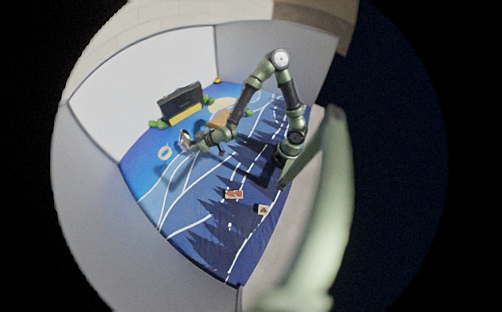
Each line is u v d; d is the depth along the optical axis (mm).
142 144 675
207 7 418
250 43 762
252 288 715
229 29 672
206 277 302
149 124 714
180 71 769
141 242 231
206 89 1134
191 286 203
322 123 182
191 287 199
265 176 595
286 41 629
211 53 925
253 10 825
